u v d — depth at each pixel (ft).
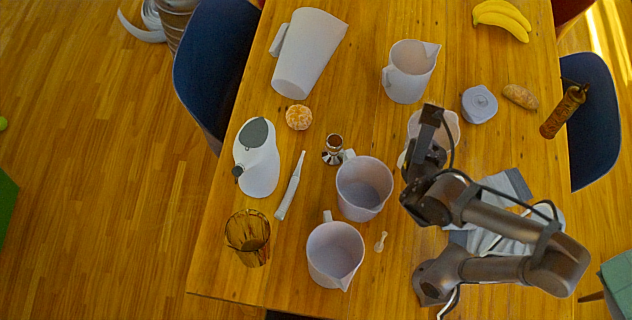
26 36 7.968
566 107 3.922
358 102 4.475
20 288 6.021
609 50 8.110
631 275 4.968
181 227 6.504
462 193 2.670
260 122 3.612
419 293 3.668
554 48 4.848
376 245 3.794
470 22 4.957
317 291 3.709
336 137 3.993
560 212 4.021
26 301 5.947
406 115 4.426
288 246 3.865
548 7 5.116
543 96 4.567
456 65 4.696
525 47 4.835
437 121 3.165
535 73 4.689
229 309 6.036
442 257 3.412
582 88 3.752
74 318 5.889
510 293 3.714
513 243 3.866
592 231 6.572
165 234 6.453
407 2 5.053
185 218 6.562
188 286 3.698
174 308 6.015
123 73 7.612
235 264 3.788
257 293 3.691
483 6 4.760
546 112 4.484
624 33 8.325
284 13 4.939
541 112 4.483
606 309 6.058
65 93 7.430
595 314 6.030
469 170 4.193
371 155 4.238
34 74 7.595
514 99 4.419
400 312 3.646
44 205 6.574
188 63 4.783
